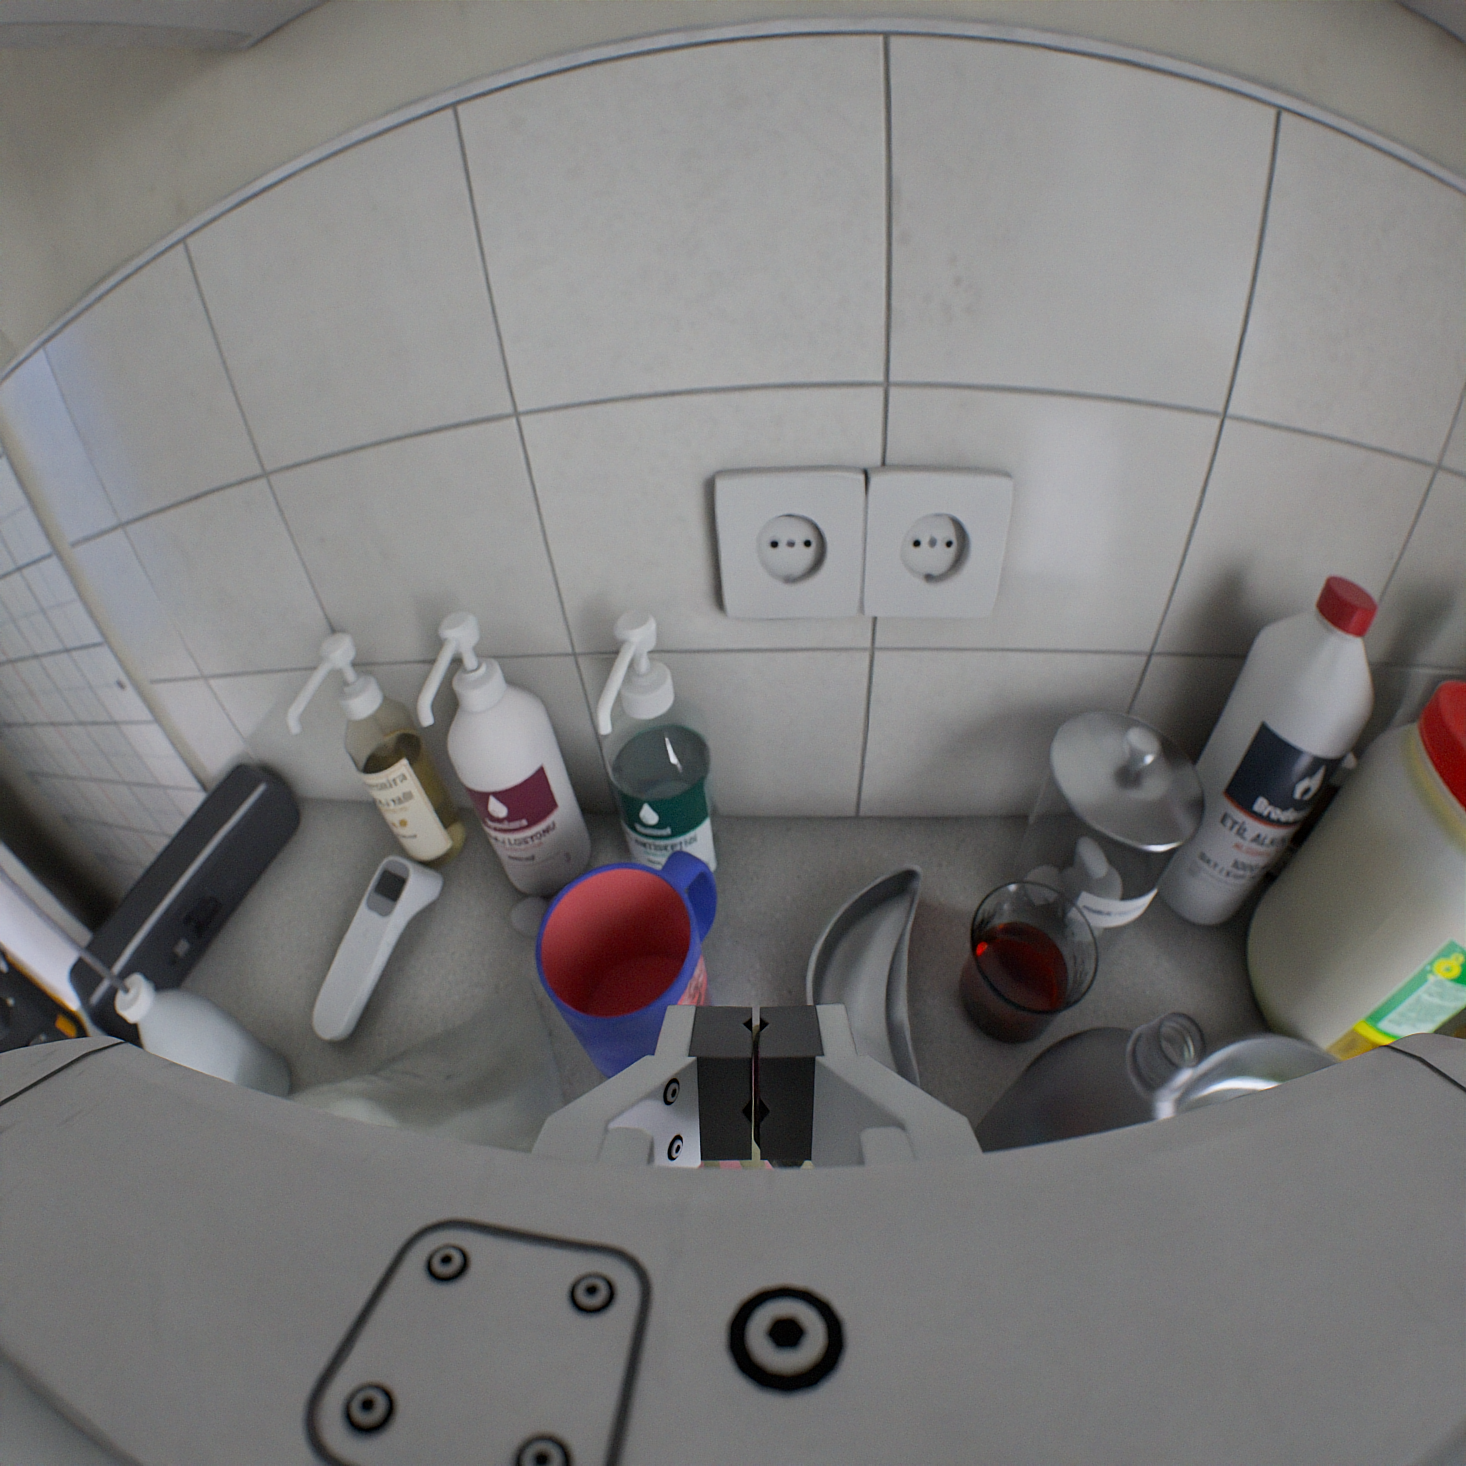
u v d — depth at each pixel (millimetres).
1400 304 178
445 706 444
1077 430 271
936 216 221
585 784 482
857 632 368
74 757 589
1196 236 198
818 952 372
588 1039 300
